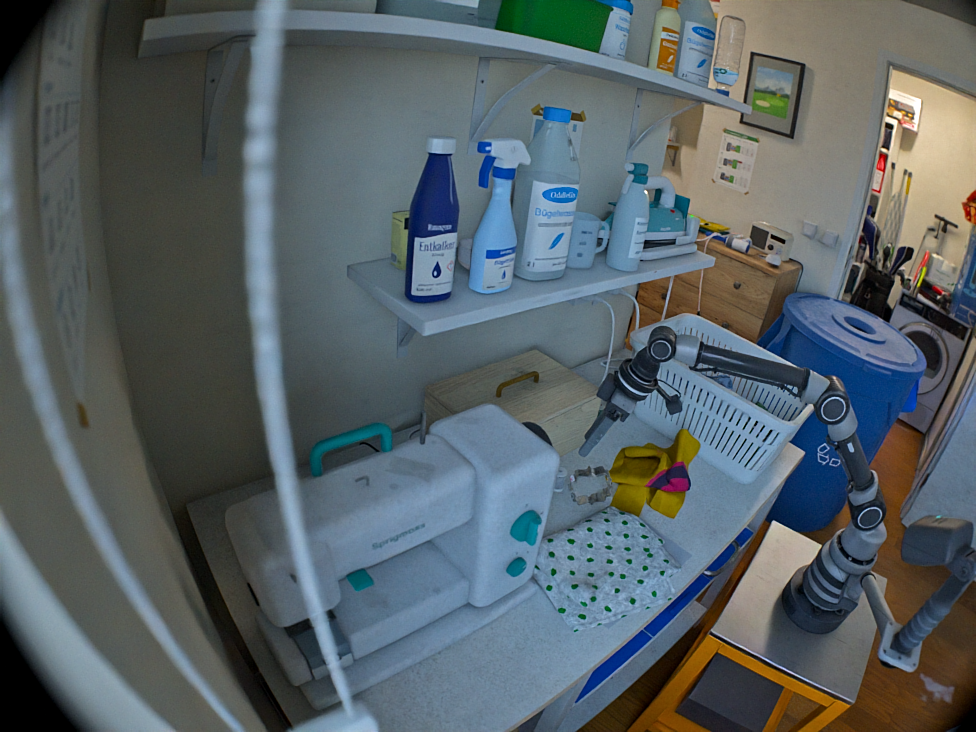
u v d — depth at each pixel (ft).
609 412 2.803
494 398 3.298
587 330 4.700
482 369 3.586
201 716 0.526
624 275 3.250
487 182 2.406
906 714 3.468
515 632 2.282
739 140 7.711
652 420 3.938
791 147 7.057
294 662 1.652
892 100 8.772
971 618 4.528
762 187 7.655
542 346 4.359
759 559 3.435
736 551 3.148
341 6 1.539
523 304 2.709
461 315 2.453
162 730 0.325
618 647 2.276
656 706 3.393
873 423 5.396
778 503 6.367
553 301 2.861
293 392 2.935
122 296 1.978
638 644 3.128
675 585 2.624
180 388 2.396
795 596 2.929
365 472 1.809
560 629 2.323
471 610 2.272
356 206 2.710
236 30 1.226
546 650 2.204
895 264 8.871
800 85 6.506
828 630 2.745
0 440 0.218
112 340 1.574
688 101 10.212
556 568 2.526
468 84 2.801
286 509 1.578
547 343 4.387
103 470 0.664
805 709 3.873
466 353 3.796
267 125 2.156
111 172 1.697
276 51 0.226
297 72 2.121
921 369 5.052
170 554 1.406
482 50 2.209
